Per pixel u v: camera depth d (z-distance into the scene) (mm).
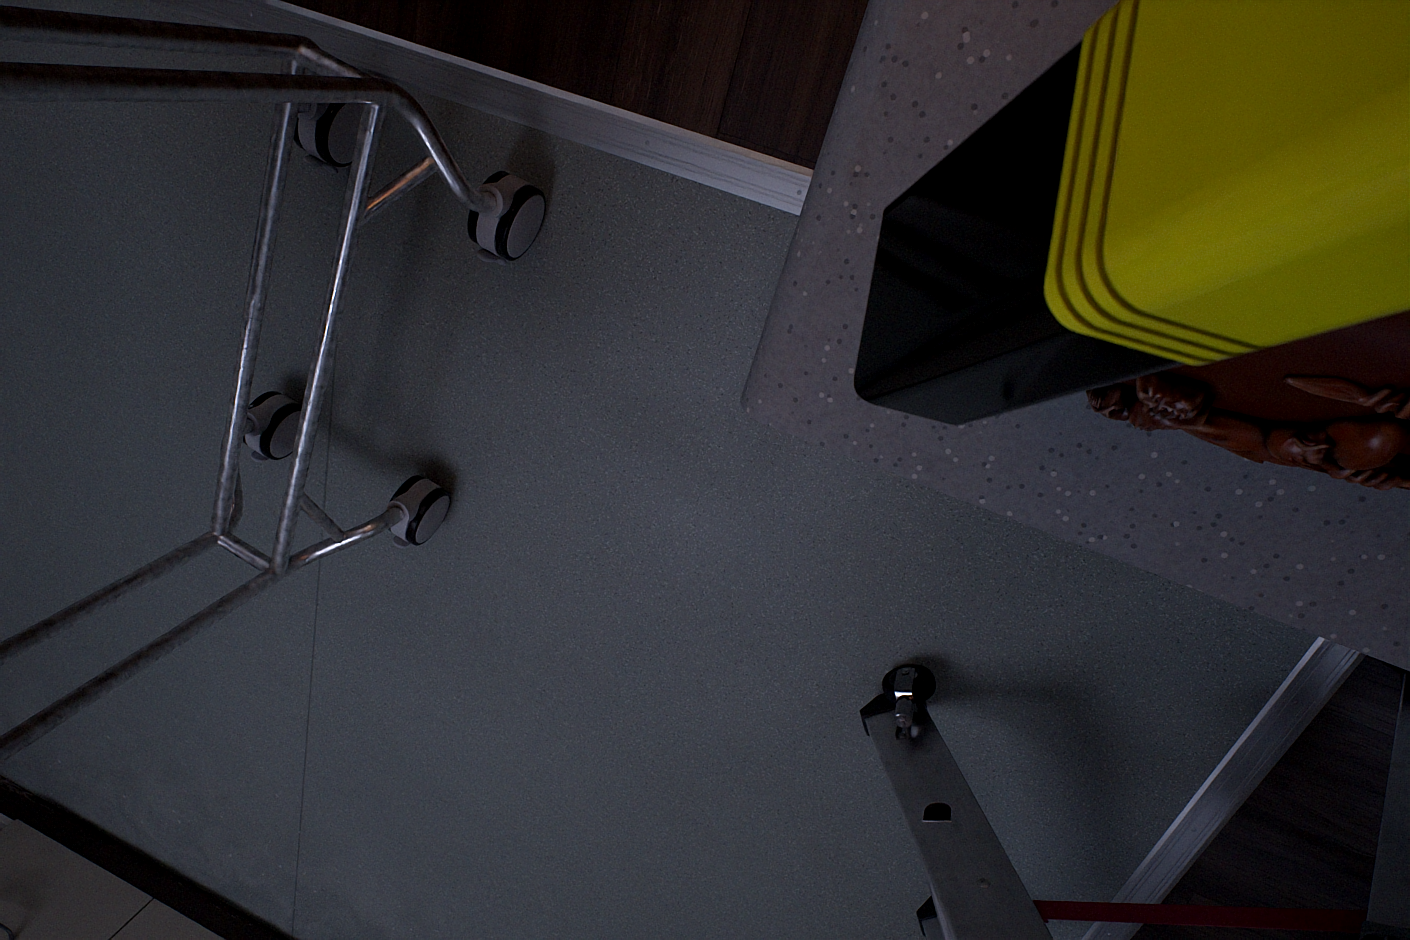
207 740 2024
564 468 1397
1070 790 1311
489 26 1166
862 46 238
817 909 1578
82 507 1850
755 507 1307
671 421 1300
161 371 1617
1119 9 76
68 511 1872
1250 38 59
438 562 1566
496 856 1829
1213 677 1172
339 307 1098
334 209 1356
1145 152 67
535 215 1201
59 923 2084
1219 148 59
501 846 1811
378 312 1402
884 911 1526
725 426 1273
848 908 1552
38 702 2212
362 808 1923
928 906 1433
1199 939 1335
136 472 1749
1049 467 260
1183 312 69
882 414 271
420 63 1215
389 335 1412
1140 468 252
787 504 1287
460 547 1535
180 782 2131
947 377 99
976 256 90
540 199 1195
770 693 1429
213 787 2090
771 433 1253
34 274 1632
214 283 1494
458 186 1067
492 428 1414
